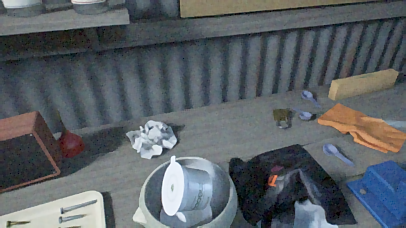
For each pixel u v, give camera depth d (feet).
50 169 2.319
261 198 2.036
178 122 3.110
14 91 2.754
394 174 2.173
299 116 3.217
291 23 3.169
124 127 3.031
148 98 3.299
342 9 3.286
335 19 3.332
